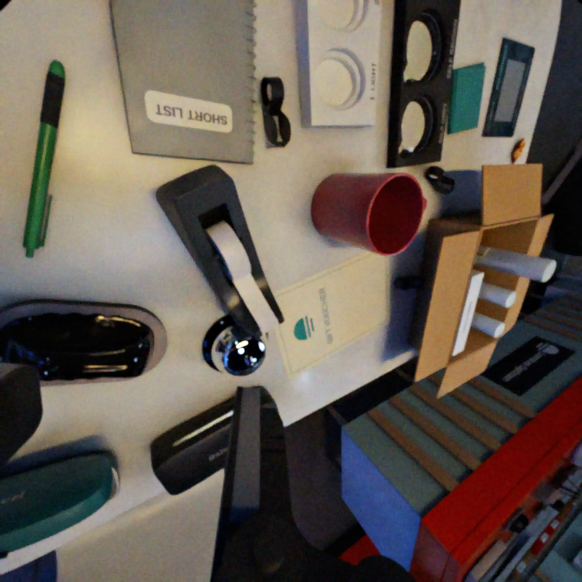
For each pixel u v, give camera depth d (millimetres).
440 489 1161
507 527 1082
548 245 2457
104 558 656
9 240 219
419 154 371
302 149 309
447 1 311
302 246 354
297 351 413
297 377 434
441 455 1289
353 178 295
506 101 443
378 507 1367
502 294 488
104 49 208
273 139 277
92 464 263
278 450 68
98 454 306
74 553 644
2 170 204
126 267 265
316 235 359
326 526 2332
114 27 199
